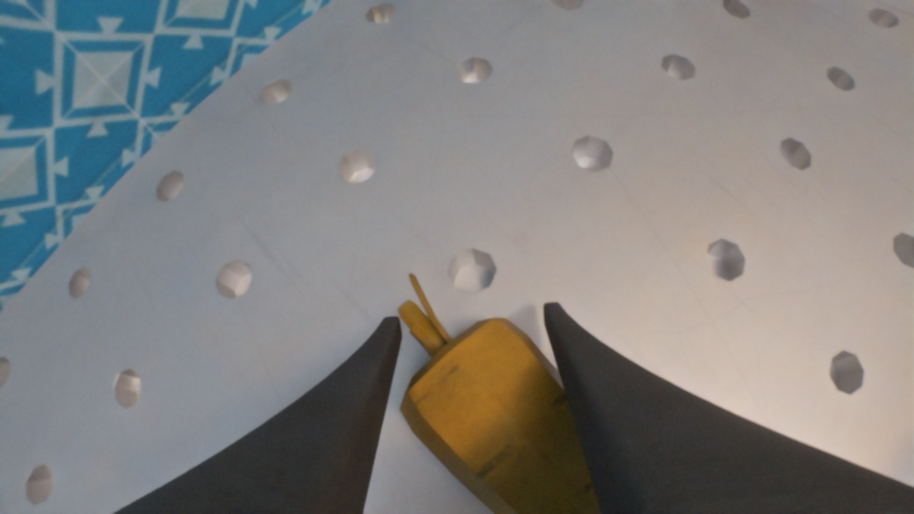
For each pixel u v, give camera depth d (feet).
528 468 0.275
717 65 0.486
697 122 0.460
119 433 0.402
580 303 0.405
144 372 0.423
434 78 0.514
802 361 0.360
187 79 0.510
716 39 0.501
